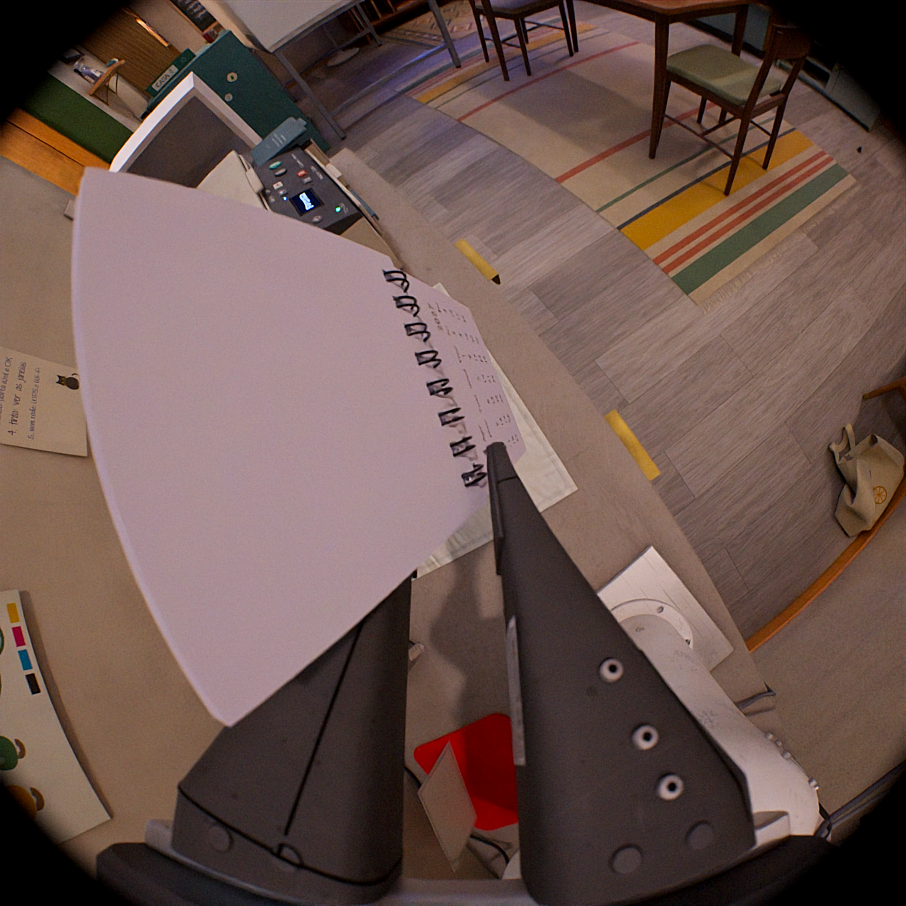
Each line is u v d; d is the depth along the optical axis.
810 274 0.901
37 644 0.161
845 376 0.838
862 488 0.697
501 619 0.412
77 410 0.317
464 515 0.090
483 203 1.373
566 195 1.258
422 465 0.080
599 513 0.393
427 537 0.074
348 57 2.011
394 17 1.972
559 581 0.063
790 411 0.917
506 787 0.370
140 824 0.133
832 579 0.745
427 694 0.427
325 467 0.056
